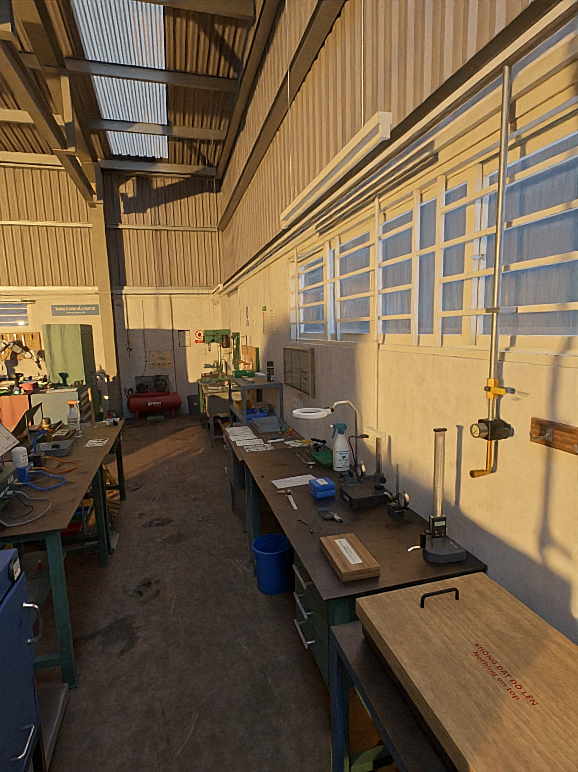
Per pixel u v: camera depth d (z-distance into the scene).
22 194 7.311
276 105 3.603
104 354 7.554
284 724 1.768
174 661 2.121
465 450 1.491
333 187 2.572
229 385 4.819
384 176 1.849
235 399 6.012
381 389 2.069
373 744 1.673
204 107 6.259
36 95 3.975
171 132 6.549
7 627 1.183
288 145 3.760
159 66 5.382
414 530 1.672
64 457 2.892
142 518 3.754
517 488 1.271
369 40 2.259
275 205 4.319
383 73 2.157
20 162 7.033
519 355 1.243
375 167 1.868
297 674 2.021
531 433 1.109
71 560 3.092
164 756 1.649
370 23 2.245
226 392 5.914
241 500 4.088
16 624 1.245
